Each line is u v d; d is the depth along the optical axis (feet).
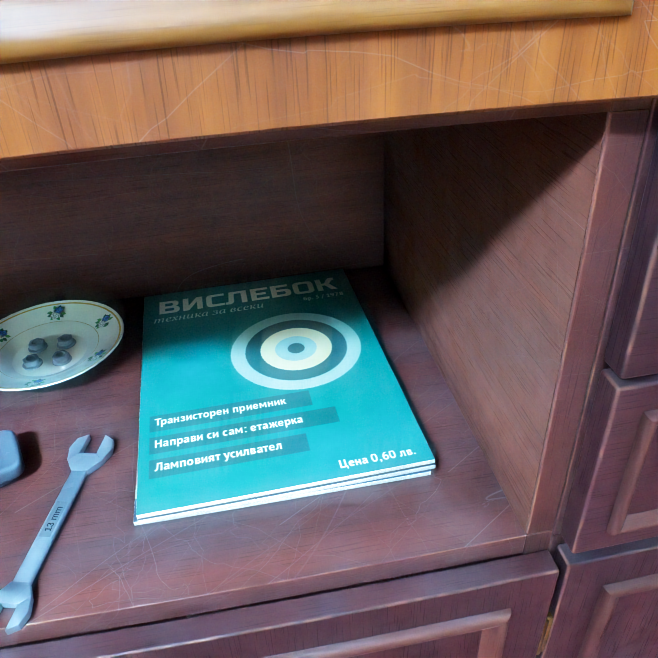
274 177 2.077
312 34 0.661
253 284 2.175
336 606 1.284
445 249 1.617
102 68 0.654
